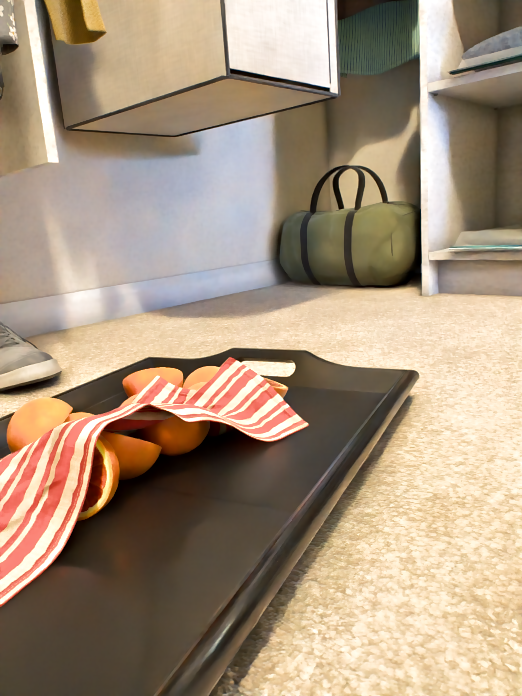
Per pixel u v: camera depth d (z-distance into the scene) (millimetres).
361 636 302
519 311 1133
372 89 1893
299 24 1027
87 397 696
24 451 430
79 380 868
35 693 265
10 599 335
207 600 321
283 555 321
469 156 1506
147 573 350
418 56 1650
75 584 345
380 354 883
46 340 1217
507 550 366
